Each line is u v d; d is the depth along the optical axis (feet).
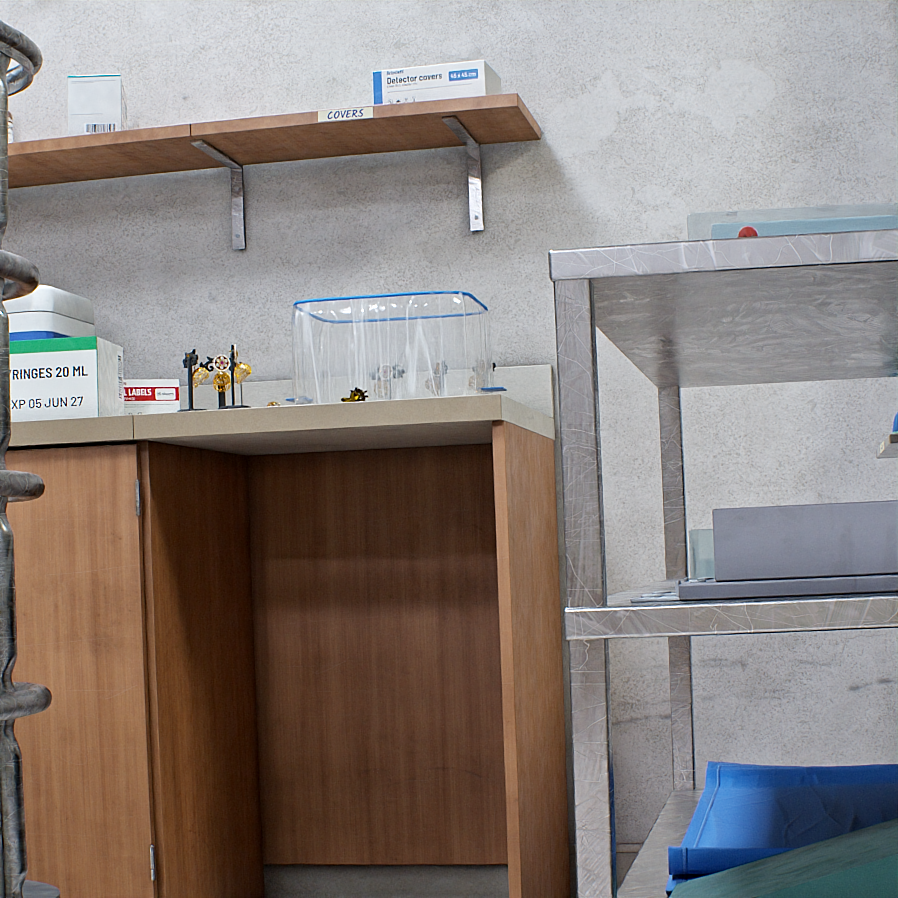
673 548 6.771
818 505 4.007
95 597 9.647
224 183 11.633
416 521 11.181
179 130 10.722
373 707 11.181
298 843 11.239
